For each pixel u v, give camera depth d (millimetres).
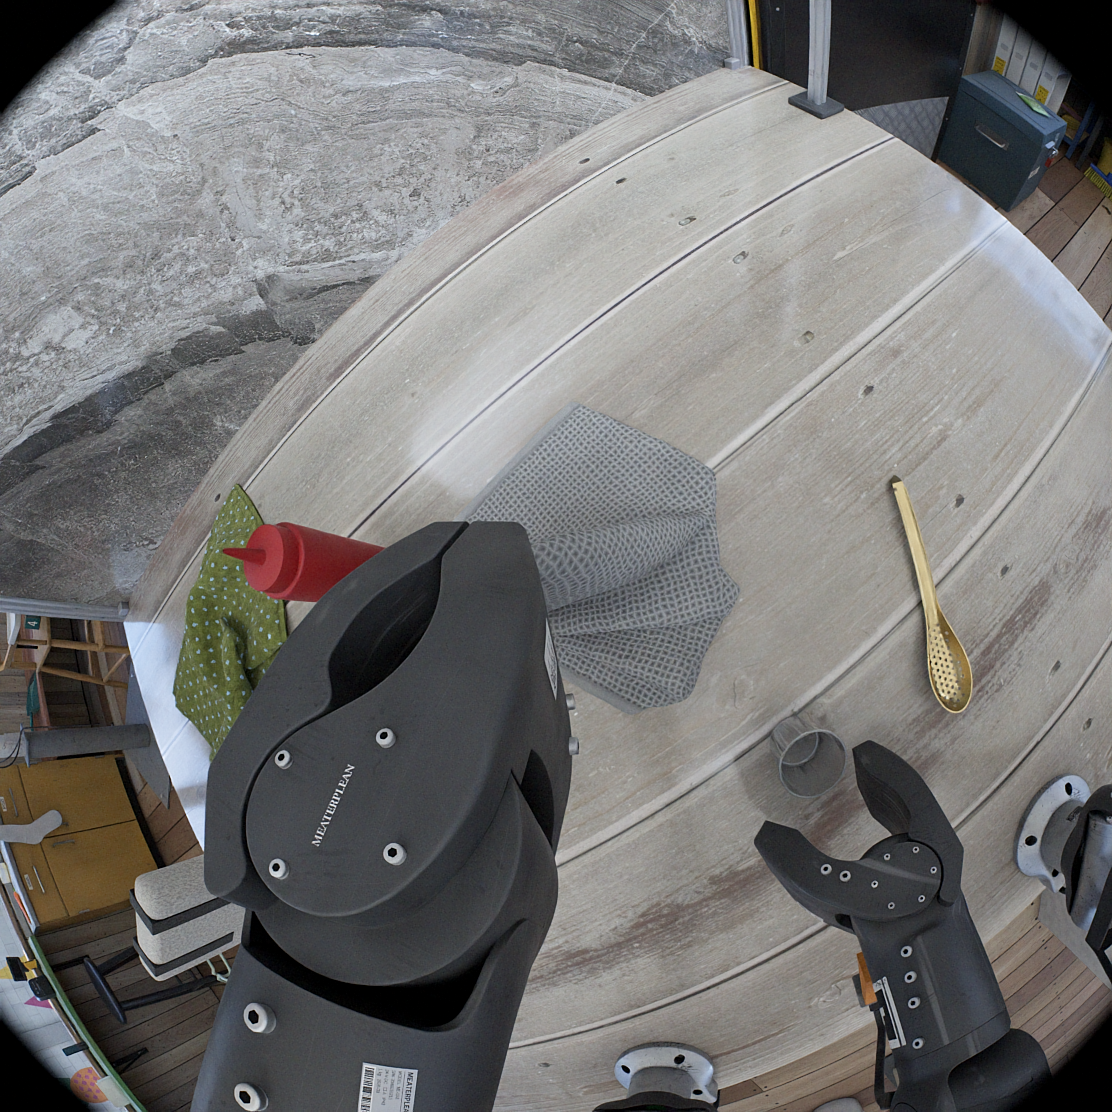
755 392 376
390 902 62
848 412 349
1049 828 217
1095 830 152
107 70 102
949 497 314
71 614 529
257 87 225
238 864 64
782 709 341
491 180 484
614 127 460
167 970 246
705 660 364
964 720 289
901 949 142
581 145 470
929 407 326
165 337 387
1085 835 176
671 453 377
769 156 394
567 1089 327
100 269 264
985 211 304
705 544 357
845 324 356
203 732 526
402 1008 67
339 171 366
